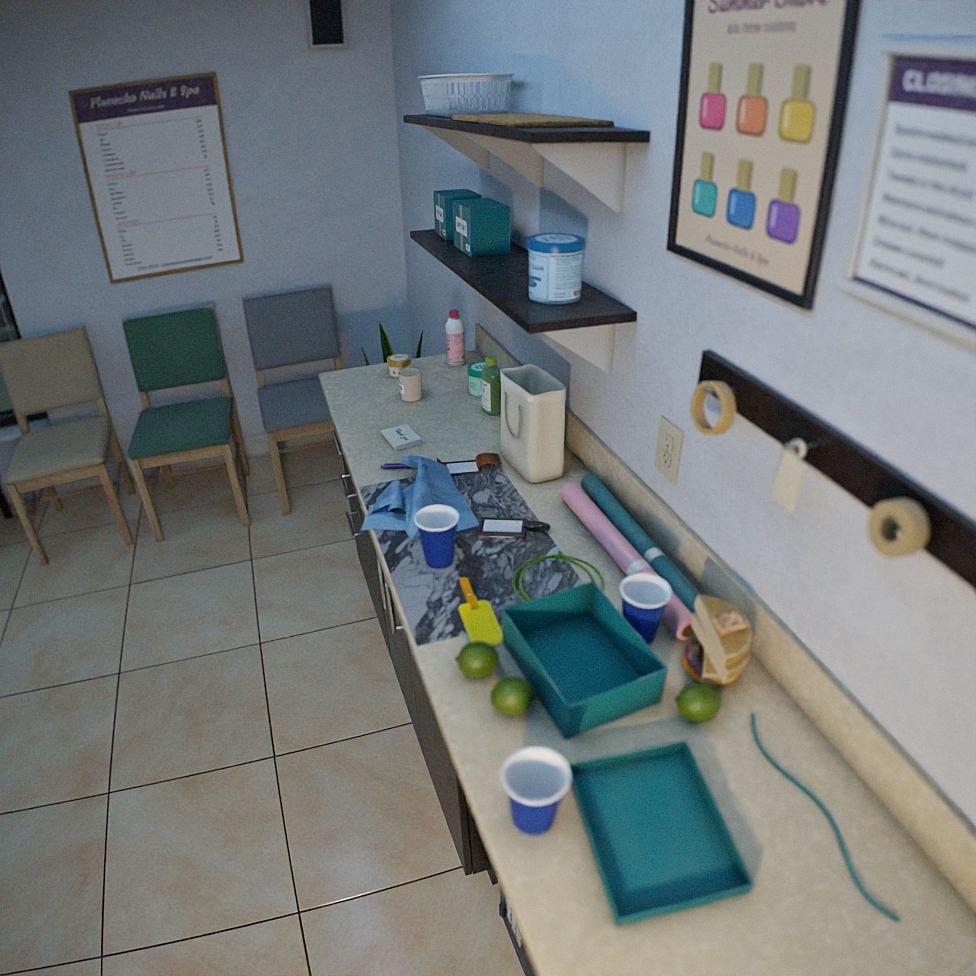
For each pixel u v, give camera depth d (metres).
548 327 1.317
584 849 0.884
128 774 1.951
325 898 1.651
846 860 0.838
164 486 3.388
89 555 2.898
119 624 2.525
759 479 1.106
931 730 0.827
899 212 0.720
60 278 2.801
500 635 1.233
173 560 2.869
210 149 2.744
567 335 1.438
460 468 1.730
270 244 3.069
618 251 1.382
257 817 1.851
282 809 1.878
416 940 1.561
